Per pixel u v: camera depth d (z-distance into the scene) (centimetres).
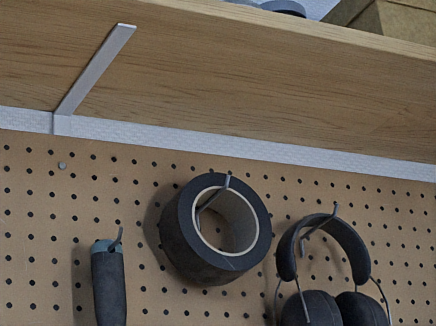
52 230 94.6
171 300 97.5
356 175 115.3
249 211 98.4
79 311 92.6
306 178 111.6
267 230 97.7
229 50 92.5
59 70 93.9
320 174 112.8
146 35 88.7
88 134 103.9
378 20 101.2
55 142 98.7
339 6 108.1
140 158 102.5
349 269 109.2
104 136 104.7
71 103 100.1
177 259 95.6
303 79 99.5
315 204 110.7
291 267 98.8
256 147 113.5
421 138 116.6
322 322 94.7
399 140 116.8
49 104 100.8
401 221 115.7
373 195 115.3
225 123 108.6
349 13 106.0
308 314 95.3
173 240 94.8
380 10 101.5
